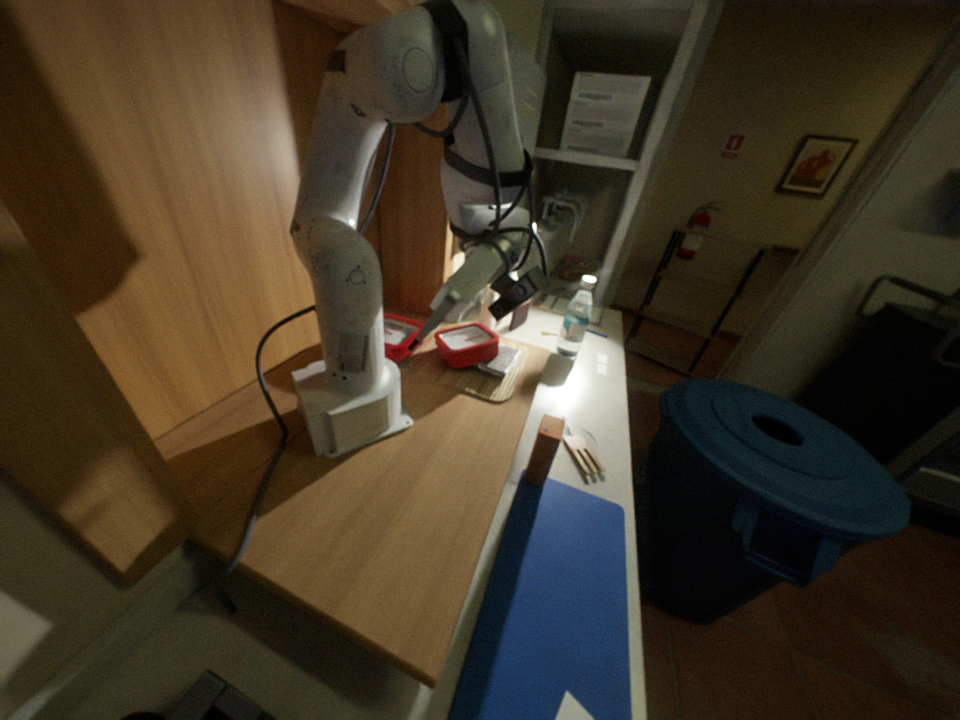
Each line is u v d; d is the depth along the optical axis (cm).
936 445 137.2
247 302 49.3
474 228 48.7
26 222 28.0
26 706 24.7
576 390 74.1
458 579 32.6
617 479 54.2
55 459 21.8
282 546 33.3
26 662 24.5
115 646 28.7
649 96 156.7
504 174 38.7
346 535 34.9
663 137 161.1
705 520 91.7
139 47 31.3
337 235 34.0
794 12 216.2
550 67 114.5
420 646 27.9
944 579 138.5
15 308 18.4
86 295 32.8
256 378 54.7
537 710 30.3
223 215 42.6
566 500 49.5
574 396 72.1
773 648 110.4
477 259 41.5
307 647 32.2
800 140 242.7
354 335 38.4
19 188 27.2
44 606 24.6
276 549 33.0
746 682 102.0
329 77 35.3
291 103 46.8
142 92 32.4
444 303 37.2
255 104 42.4
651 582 114.0
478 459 45.6
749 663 106.2
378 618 29.2
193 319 42.8
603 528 46.4
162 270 38.1
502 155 37.9
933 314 143.8
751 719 95.0
